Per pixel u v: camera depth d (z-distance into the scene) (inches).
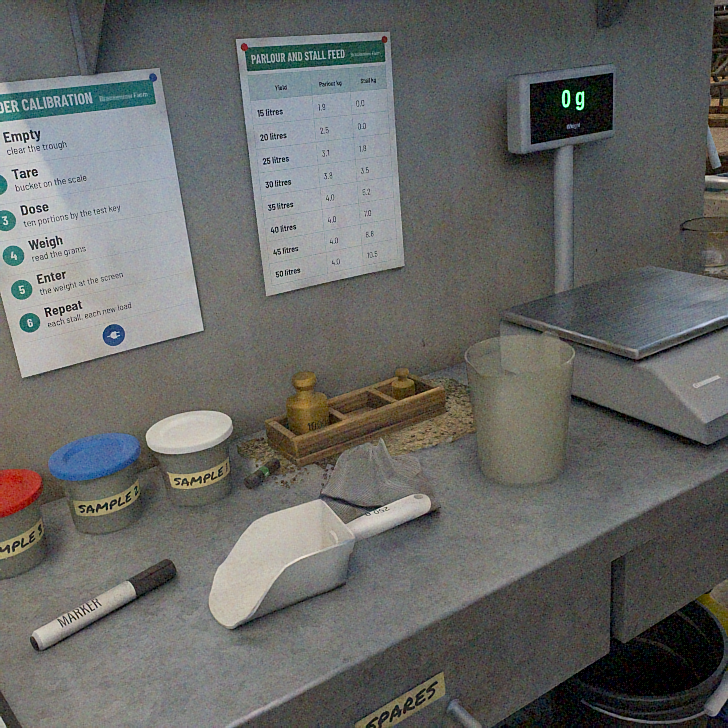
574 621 32.59
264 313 40.86
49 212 34.06
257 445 40.52
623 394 38.62
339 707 25.69
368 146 41.56
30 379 35.45
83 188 34.57
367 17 39.93
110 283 36.16
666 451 36.36
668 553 35.07
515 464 36.48
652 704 44.07
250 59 37.14
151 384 38.53
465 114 44.55
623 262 54.55
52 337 35.32
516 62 45.57
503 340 44.92
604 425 39.29
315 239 41.17
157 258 37.02
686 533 35.44
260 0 36.85
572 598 32.12
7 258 33.60
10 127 32.49
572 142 44.39
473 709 30.47
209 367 39.95
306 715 25.02
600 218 52.31
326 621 27.54
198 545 32.61
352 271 42.82
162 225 36.78
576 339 39.69
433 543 31.28
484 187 46.53
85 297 35.71
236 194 38.50
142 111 35.11
